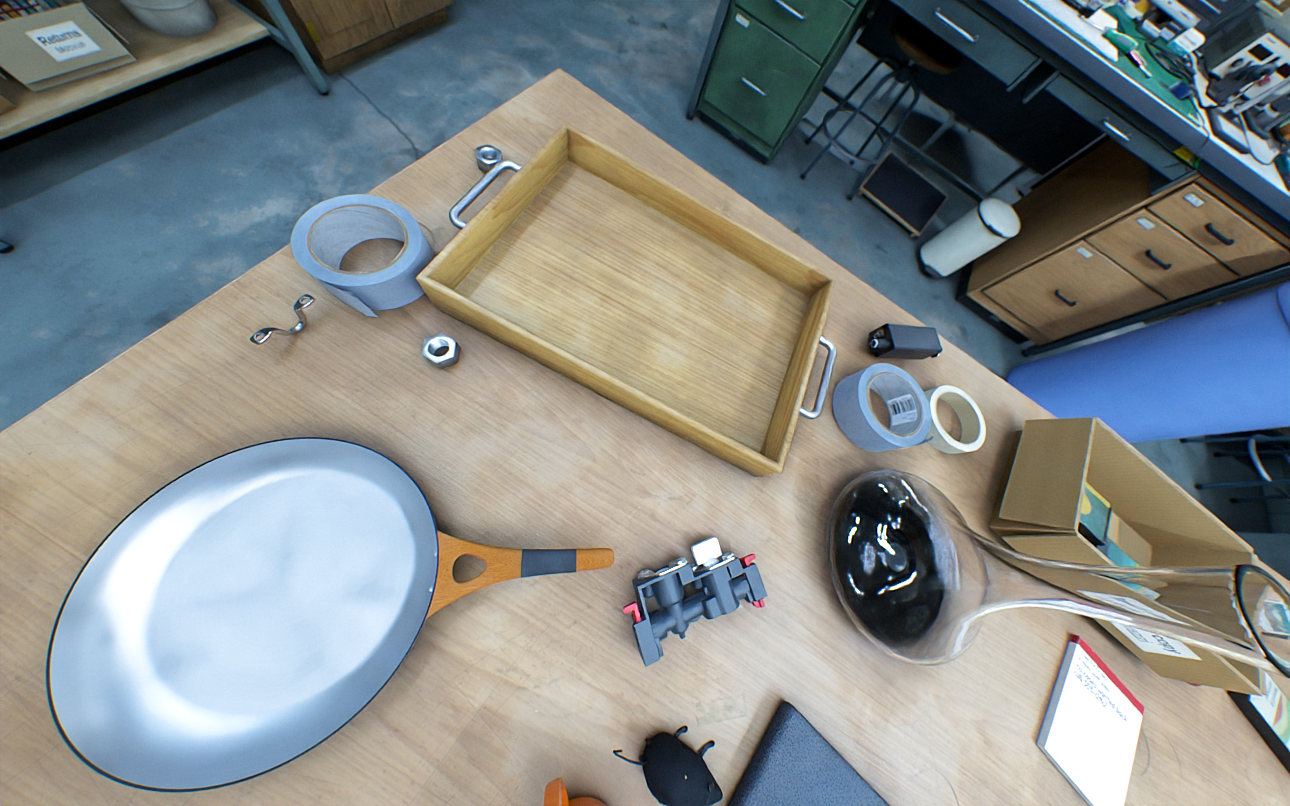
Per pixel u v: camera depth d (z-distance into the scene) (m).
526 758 0.280
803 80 1.438
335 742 0.258
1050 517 0.401
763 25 1.374
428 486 0.324
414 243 0.349
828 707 0.344
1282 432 1.865
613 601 0.330
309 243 0.324
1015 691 0.395
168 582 0.262
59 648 0.225
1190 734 0.431
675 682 0.321
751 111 1.623
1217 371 1.155
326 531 0.294
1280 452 1.757
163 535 0.265
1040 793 0.366
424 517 0.304
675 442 0.394
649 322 0.425
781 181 1.822
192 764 0.228
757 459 0.352
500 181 0.450
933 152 2.278
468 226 0.358
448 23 1.618
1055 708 0.393
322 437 0.293
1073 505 0.395
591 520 0.347
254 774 0.226
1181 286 1.320
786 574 0.376
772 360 0.451
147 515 0.258
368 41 1.380
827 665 0.357
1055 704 0.395
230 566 0.273
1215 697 0.458
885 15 1.623
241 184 1.160
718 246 0.491
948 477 0.469
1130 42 1.044
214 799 0.236
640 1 2.038
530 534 0.331
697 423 0.348
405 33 1.512
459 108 1.476
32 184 1.018
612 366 0.396
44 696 0.233
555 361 0.357
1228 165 1.049
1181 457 1.878
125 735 0.226
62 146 1.069
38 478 0.265
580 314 0.407
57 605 0.247
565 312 0.403
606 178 0.475
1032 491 0.433
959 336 1.765
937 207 1.914
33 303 0.932
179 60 1.070
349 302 0.339
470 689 0.285
